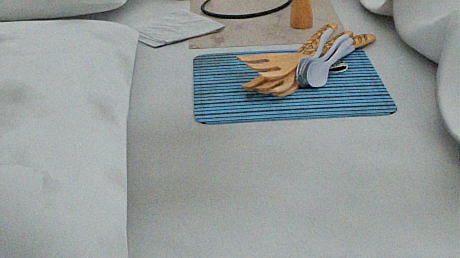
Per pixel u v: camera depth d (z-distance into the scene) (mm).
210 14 1366
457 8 1225
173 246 768
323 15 1371
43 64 893
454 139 964
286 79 1076
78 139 795
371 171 894
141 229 796
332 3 1437
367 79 1115
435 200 842
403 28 1221
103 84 943
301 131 979
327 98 1058
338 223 803
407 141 958
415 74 1140
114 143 841
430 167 903
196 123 1001
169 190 860
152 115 1023
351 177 883
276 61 1089
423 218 812
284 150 937
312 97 1060
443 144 952
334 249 760
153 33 1288
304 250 759
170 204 836
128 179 881
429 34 1112
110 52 1045
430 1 1218
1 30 1027
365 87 1090
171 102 1057
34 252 653
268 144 950
